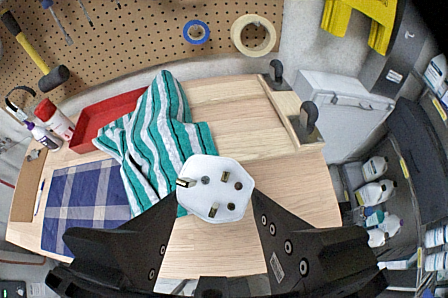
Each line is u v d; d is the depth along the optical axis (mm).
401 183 430
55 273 64
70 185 419
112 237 57
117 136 361
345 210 695
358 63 263
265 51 300
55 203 408
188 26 270
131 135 337
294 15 225
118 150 403
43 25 213
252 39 316
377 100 277
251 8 233
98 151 442
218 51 365
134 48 352
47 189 443
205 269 268
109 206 361
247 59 396
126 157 333
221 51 364
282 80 337
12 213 457
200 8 252
